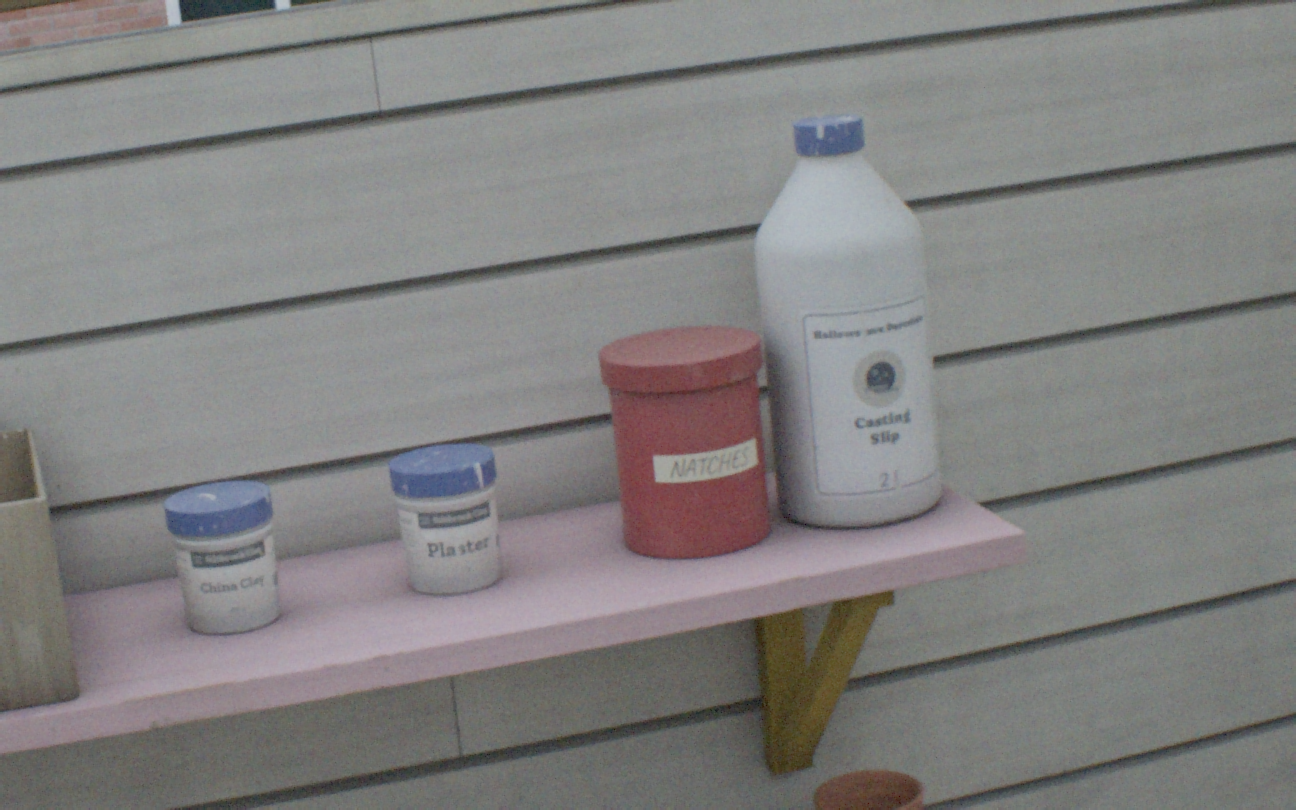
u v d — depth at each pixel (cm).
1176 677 180.7
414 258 164.8
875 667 176.3
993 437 174.1
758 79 166.1
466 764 173.0
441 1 161.7
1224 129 172.4
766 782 176.7
